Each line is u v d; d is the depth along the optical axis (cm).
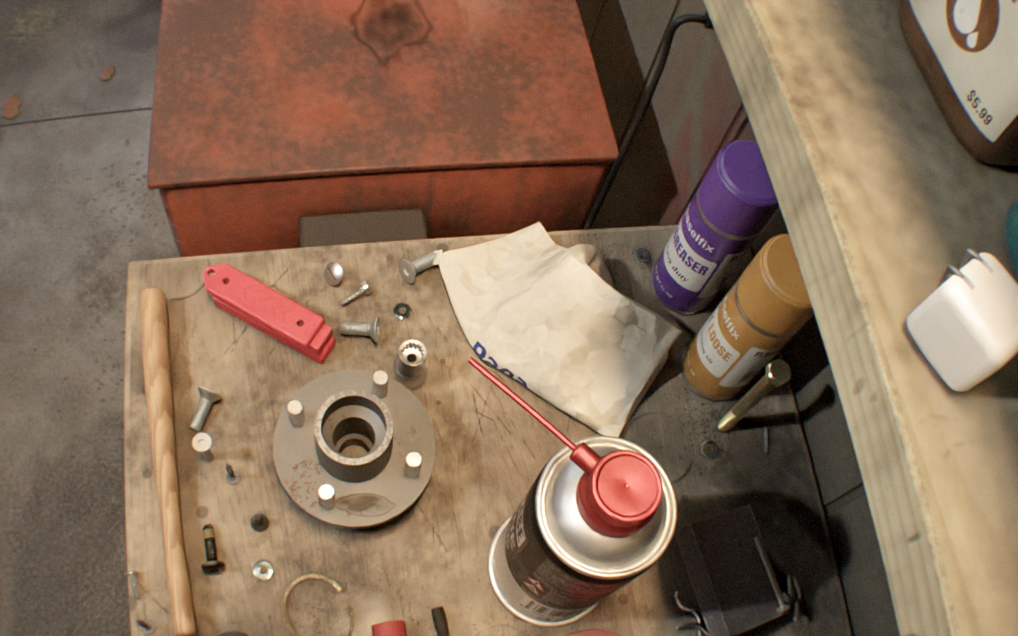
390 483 70.6
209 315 78.8
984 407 32.4
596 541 53.6
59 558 149.8
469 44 100.9
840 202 35.6
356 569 71.1
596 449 56.8
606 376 79.1
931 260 35.1
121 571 151.0
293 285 81.4
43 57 198.1
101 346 169.0
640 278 87.0
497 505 75.2
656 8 109.9
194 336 77.8
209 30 96.9
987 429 31.9
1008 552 29.7
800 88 38.2
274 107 93.2
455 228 105.2
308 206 96.1
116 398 165.0
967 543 29.7
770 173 40.1
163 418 71.2
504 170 96.0
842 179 36.2
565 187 100.9
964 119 37.2
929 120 38.9
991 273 30.5
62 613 145.5
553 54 102.1
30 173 183.6
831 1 41.5
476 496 75.3
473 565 72.7
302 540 71.5
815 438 81.1
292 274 81.8
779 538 77.3
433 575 71.8
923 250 35.3
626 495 51.9
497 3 104.5
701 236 75.1
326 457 67.0
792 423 82.5
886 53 40.4
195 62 94.6
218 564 67.8
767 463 80.3
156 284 79.4
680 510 77.2
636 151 122.4
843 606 75.2
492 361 79.6
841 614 74.8
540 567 58.1
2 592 144.9
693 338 81.7
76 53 199.8
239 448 74.0
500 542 69.3
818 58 39.3
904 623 31.2
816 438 80.9
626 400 79.7
